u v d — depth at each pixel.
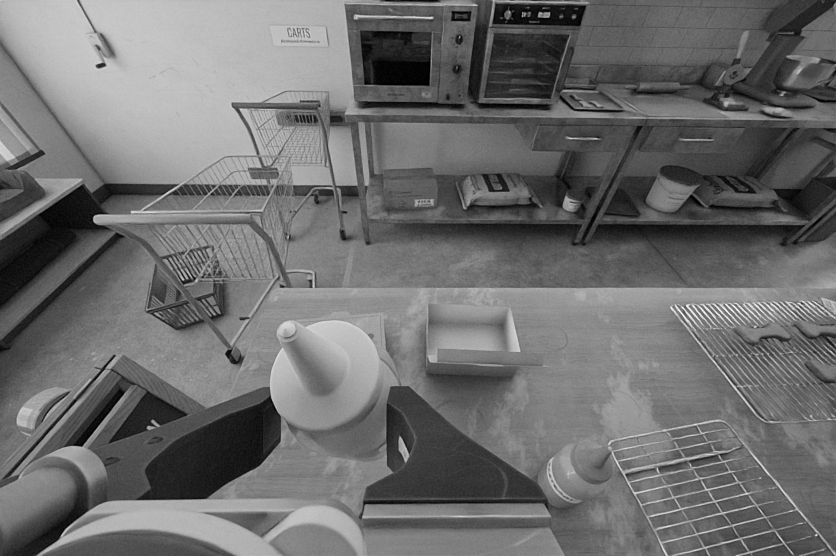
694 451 0.516
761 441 0.528
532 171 2.603
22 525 0.057
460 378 0.599
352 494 0.466
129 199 2.631
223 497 0.460
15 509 0.057
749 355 0.612
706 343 0.630
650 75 2.096
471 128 2.351
